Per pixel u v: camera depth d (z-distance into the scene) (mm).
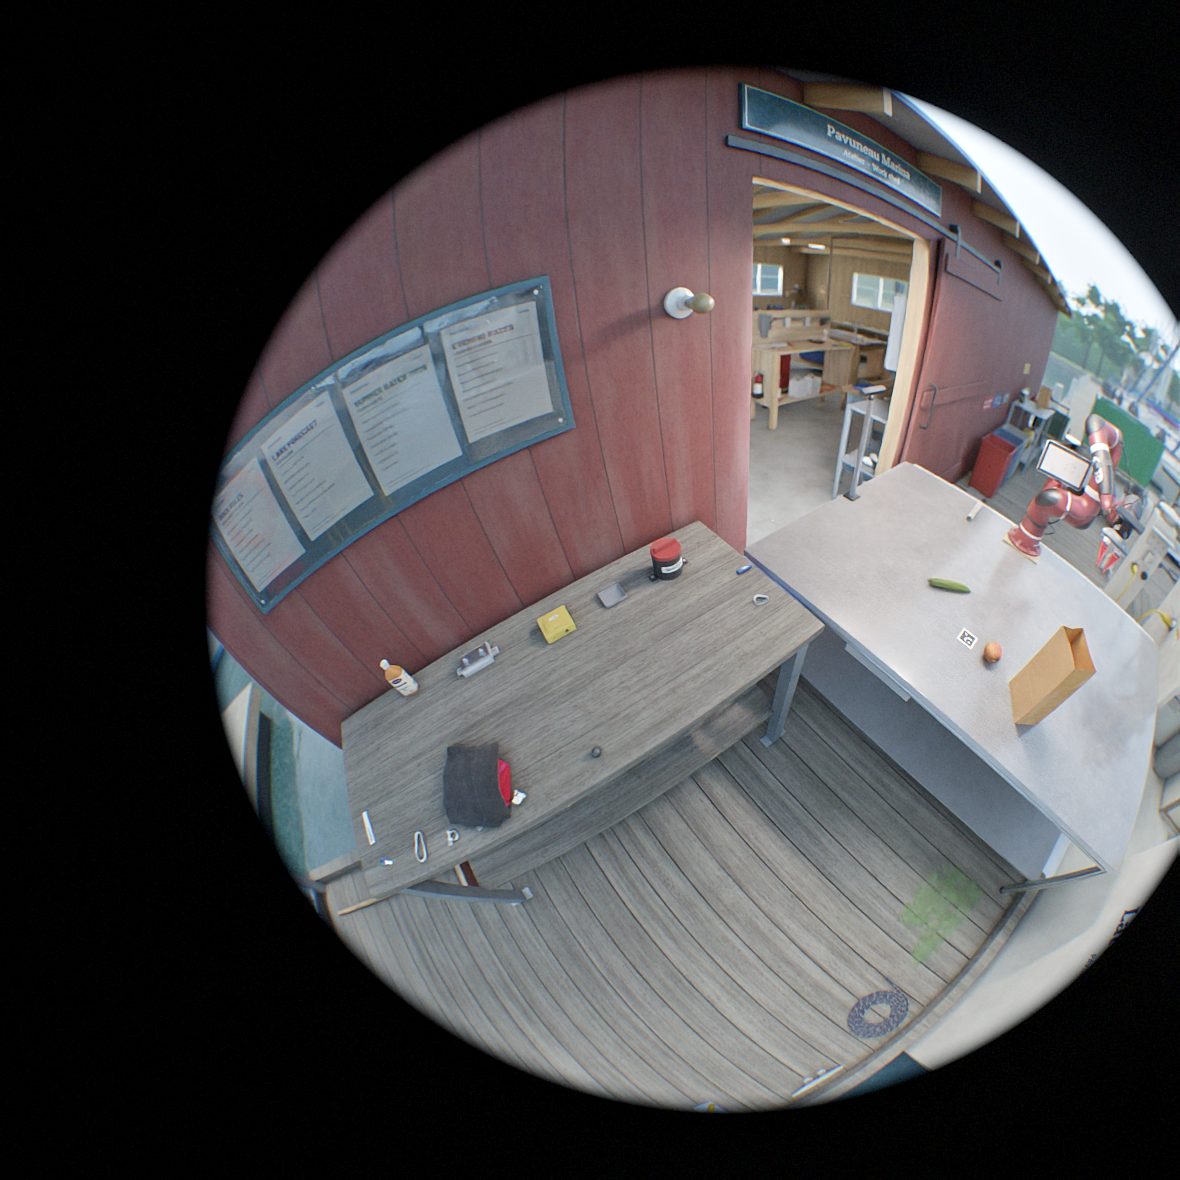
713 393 1060
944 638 1139
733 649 958
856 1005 748
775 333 3580
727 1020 749
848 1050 577
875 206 836
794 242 4654
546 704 839
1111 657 1007
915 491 1766
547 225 471
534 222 448
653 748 782
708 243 711
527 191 380
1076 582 1314
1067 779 731
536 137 274
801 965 927
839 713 1729
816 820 1388
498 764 682
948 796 1194
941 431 2221
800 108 415
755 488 3078
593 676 900
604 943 980
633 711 837
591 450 928
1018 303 2072
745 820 1392
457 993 603
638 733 800
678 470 1164
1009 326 2193
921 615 1210
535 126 246
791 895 1154
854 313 6609
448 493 721
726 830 1362
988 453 2886
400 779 640
